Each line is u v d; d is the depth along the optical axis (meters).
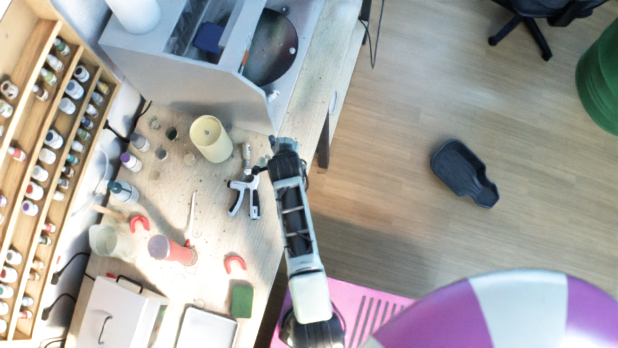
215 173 1.626
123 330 1.299
